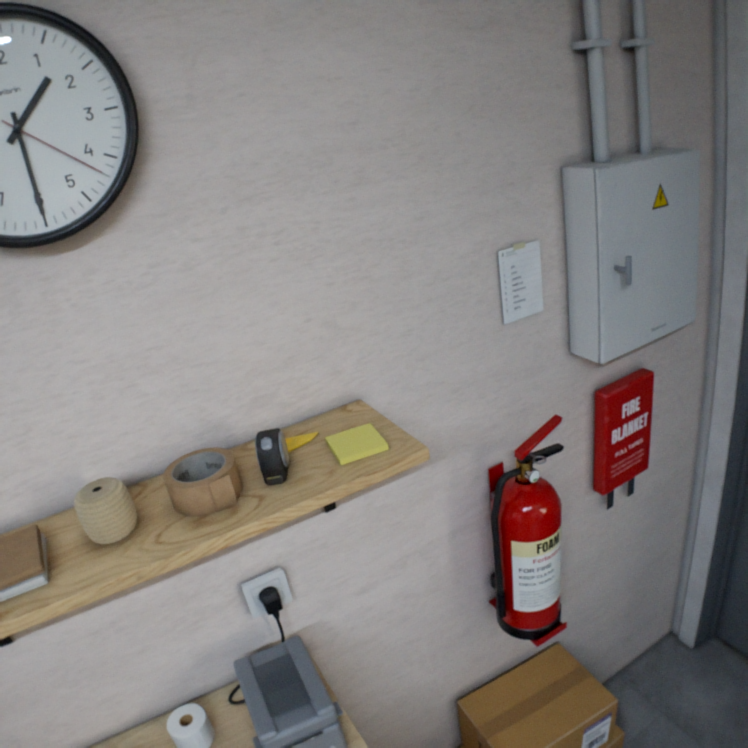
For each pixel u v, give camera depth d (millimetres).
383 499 1161
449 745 1561
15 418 801
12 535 776
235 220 868
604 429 1365
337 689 1273
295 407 1010
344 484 827
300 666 979
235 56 792
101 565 735
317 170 902
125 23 714
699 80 1240
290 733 875
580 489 1455
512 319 1171
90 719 1002
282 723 887
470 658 1465
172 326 872
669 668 1874
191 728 971
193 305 877
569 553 1521
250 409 972
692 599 1857
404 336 1069
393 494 1169
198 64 773
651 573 1786
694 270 1264
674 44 1171
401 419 1122
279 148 864
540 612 1250
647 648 1963
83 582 708
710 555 1739
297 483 846
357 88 889
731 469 1611
